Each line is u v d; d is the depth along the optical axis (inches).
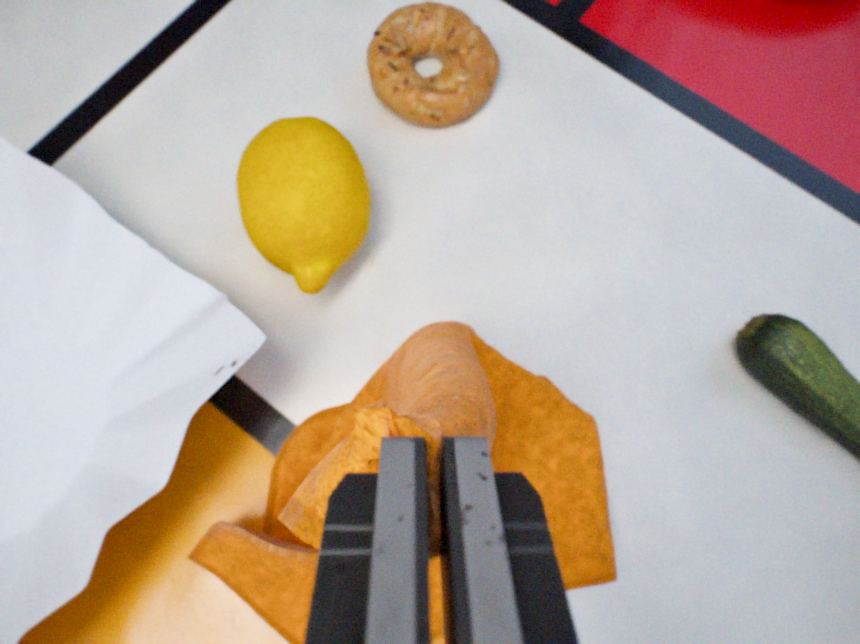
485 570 2.77
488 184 15.65
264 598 12.63
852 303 14.89
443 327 11.24
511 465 13.45
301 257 12.90
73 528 12.06
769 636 12.75
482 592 2.67
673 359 14.41
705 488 13.58
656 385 14.23
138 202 15.35
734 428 13.97
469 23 15.75
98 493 11.90
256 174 12.74
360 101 16.30
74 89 16.26
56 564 11.29
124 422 12.95
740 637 12.74
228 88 16.34
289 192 12.42
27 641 12.50
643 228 15.37
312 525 4.20
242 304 14.63
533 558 3.04
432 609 12.70
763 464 13.75
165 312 13.69
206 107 16.16
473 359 8.59
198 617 12.67
